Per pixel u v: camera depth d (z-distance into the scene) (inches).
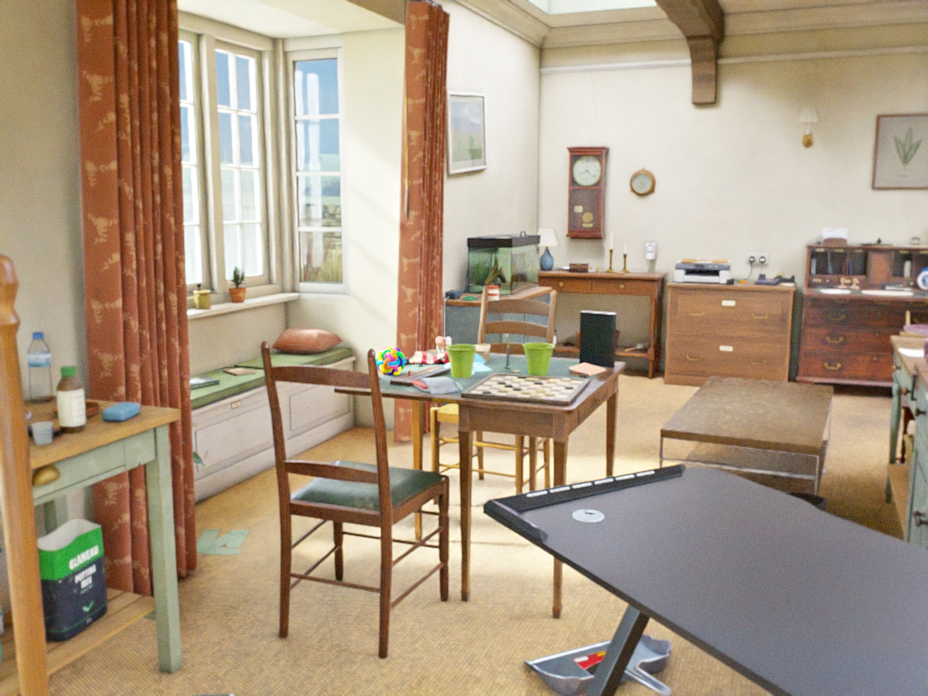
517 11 239.22
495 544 136.32
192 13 172.78
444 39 185.69
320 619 111.90
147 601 99.22
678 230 266.14
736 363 246.78
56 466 81.80
